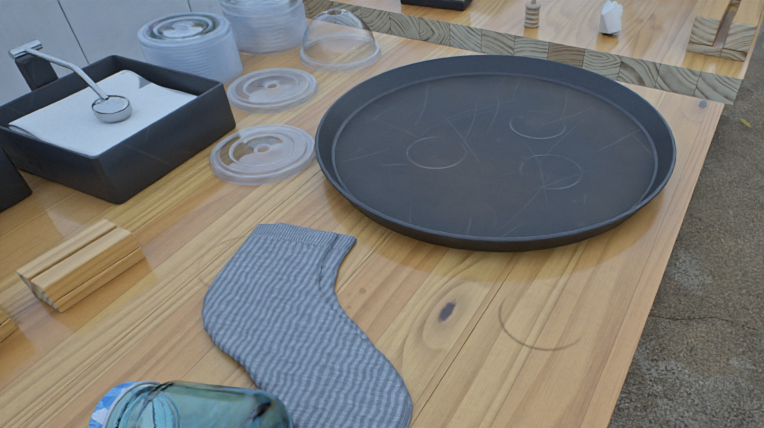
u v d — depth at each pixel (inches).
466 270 16.19
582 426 12.70
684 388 50.15
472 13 29.75
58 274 14.71
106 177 17.54
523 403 13.12
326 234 16.75
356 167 19.38
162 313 15.06
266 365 13.43
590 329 14.67
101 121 19.65
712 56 26.16
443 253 16.69
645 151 20.10
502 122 21.47
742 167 74.21
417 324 14.79
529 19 28.16
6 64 66.76
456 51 26.44
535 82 23.77
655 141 20.38
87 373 13.71
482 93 23.08
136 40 80.11
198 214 17.99
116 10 76.19
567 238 16.25
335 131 20.85
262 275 15.54
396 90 23.26
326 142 19.97
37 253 16.72
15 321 14.87
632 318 14.93
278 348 13.79
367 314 15.03
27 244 17.00
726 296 57.95
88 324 14.80
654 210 18.11
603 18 26.94
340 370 13.33
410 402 12.96
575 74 23.45
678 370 51.51
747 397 49.47
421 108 22.22
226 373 13.71
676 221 17.73
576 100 22.69
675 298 57.75
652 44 27.06
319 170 19.66
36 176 19.47
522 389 13.39
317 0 31.42
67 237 17.23
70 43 72.38
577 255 16.63
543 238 15.88
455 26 28.86
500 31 28.09
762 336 54.27
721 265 61.16
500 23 28.81
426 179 18.89
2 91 67.34
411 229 16.24
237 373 13.71
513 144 20.39
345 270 16.19
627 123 21.45
